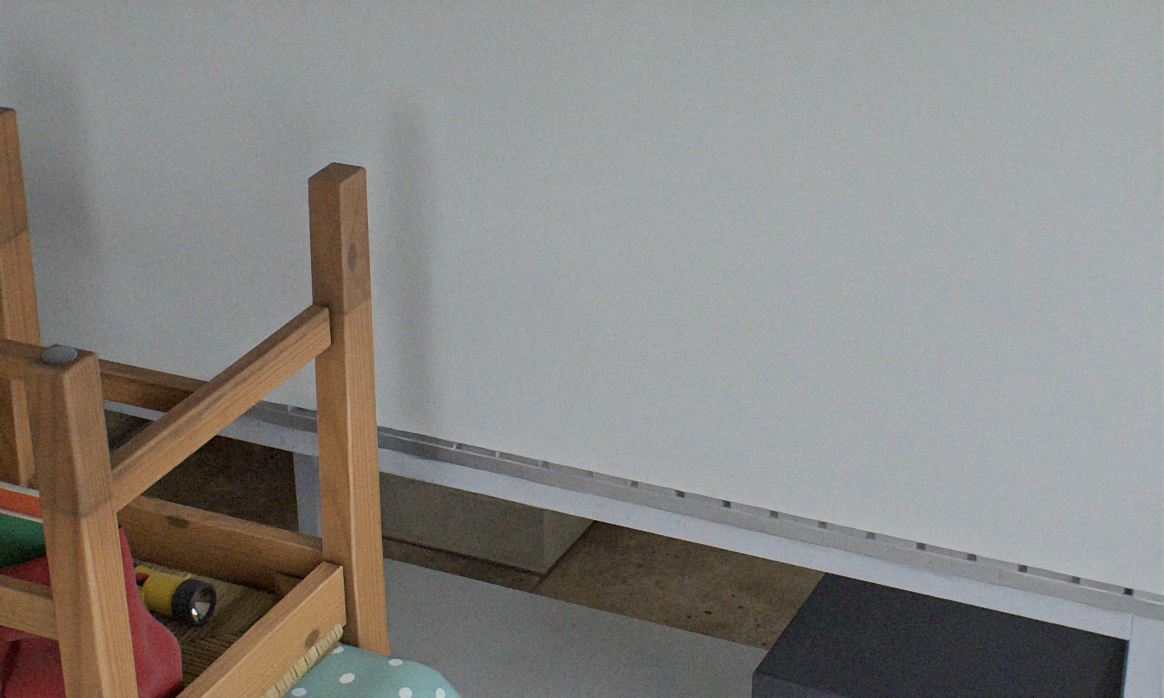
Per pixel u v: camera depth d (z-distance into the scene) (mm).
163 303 2494
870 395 2169
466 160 2253
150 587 2191
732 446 2258
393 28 2227
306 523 3419
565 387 2314
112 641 1844
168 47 2351
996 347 2093
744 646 3163
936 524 2196
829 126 2074
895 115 2042
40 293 2564
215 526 2260
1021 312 2068
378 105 2271
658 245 2200
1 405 2310
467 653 3158
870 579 2273
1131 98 1945
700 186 2155
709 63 2099
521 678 3104
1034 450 2120
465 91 2222
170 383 1964
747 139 2114
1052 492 2129
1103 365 2056
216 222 2417
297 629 2133
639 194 2186
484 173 2251
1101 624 2183
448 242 2302
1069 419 2092
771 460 2246
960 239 2065
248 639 2082
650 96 2138
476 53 2199
